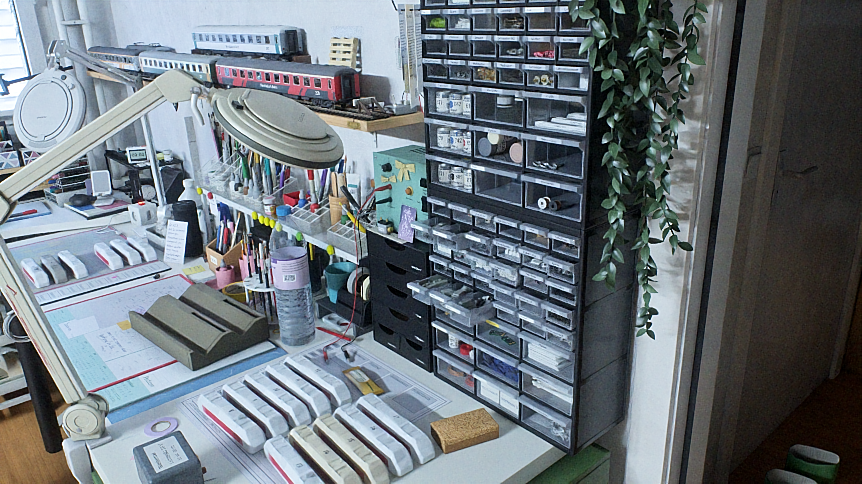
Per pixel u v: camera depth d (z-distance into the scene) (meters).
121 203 2.536
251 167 1.970
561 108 1.057
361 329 1.552
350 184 1.552
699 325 1.105
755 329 1.948
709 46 0.917
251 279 1.655
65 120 1.746
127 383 1.393
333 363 1.436
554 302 1.080
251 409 1.224
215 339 1.463
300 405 1.225
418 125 1.470
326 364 1.433
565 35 0.936
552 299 1.062
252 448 1.146
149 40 2.615
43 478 2.217
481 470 1.094
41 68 2.736
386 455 1.092
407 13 1.126
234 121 0.971
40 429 2.303
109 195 2.569
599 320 1.066
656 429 1.156
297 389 1.279
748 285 1.778
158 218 2.416
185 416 1.267
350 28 1.572
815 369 2.484
